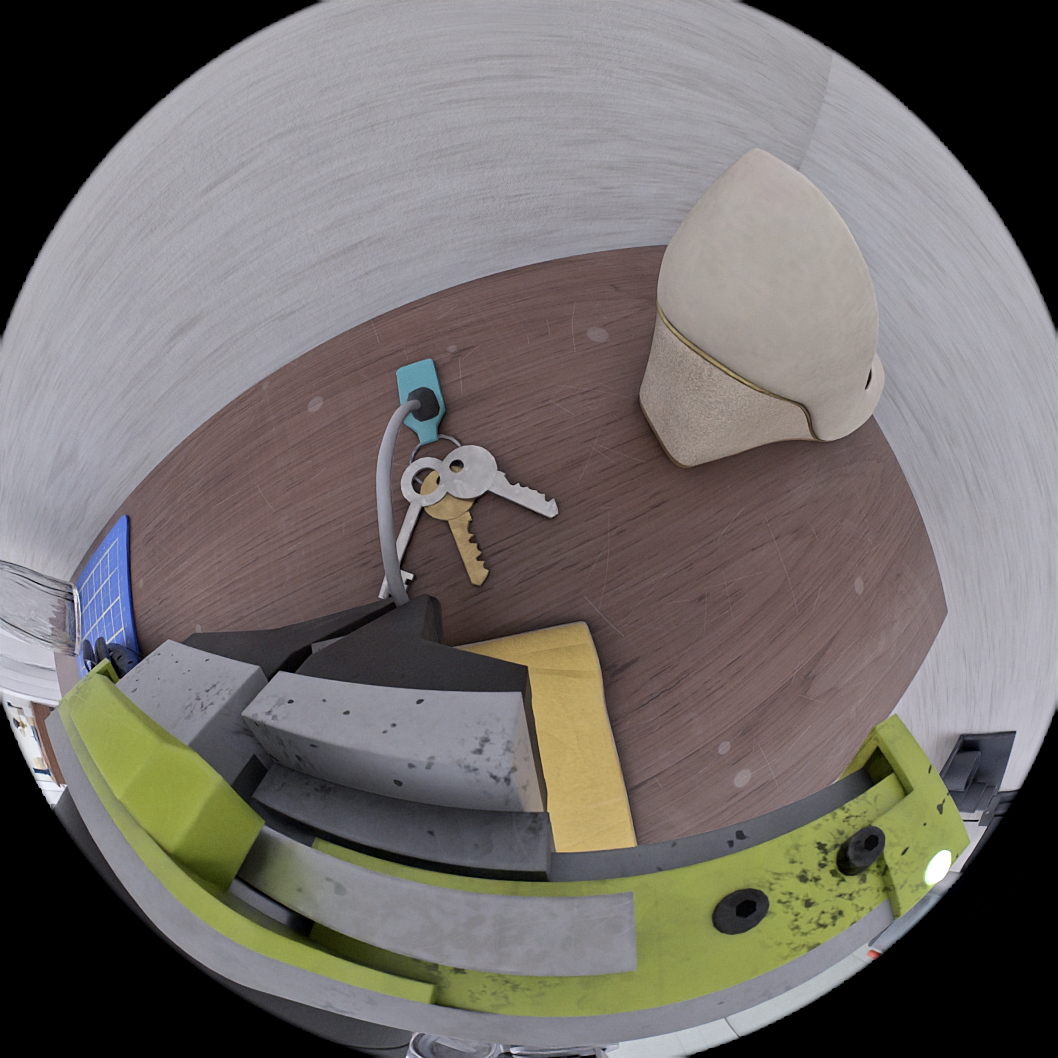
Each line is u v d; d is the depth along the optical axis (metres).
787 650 0.135
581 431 0.166
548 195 0.172
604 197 0.184
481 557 0.149
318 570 0.147
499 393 0.173
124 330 0.084
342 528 0.153
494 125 0.110
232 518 0.155
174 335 0.121
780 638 0.137
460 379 0.176
